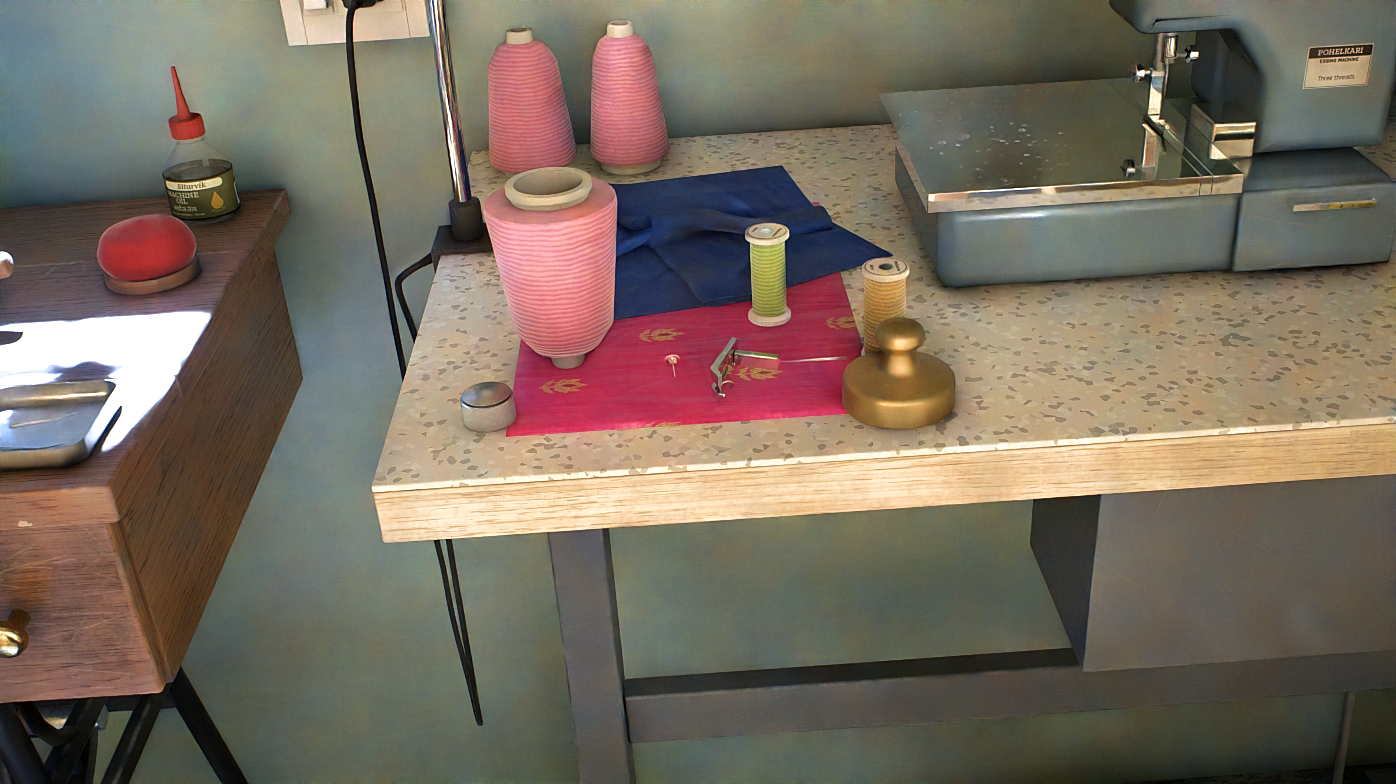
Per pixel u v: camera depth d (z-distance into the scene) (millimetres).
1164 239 853
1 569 801
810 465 716
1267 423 717
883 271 767
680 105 1154
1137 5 833
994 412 741
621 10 1114
